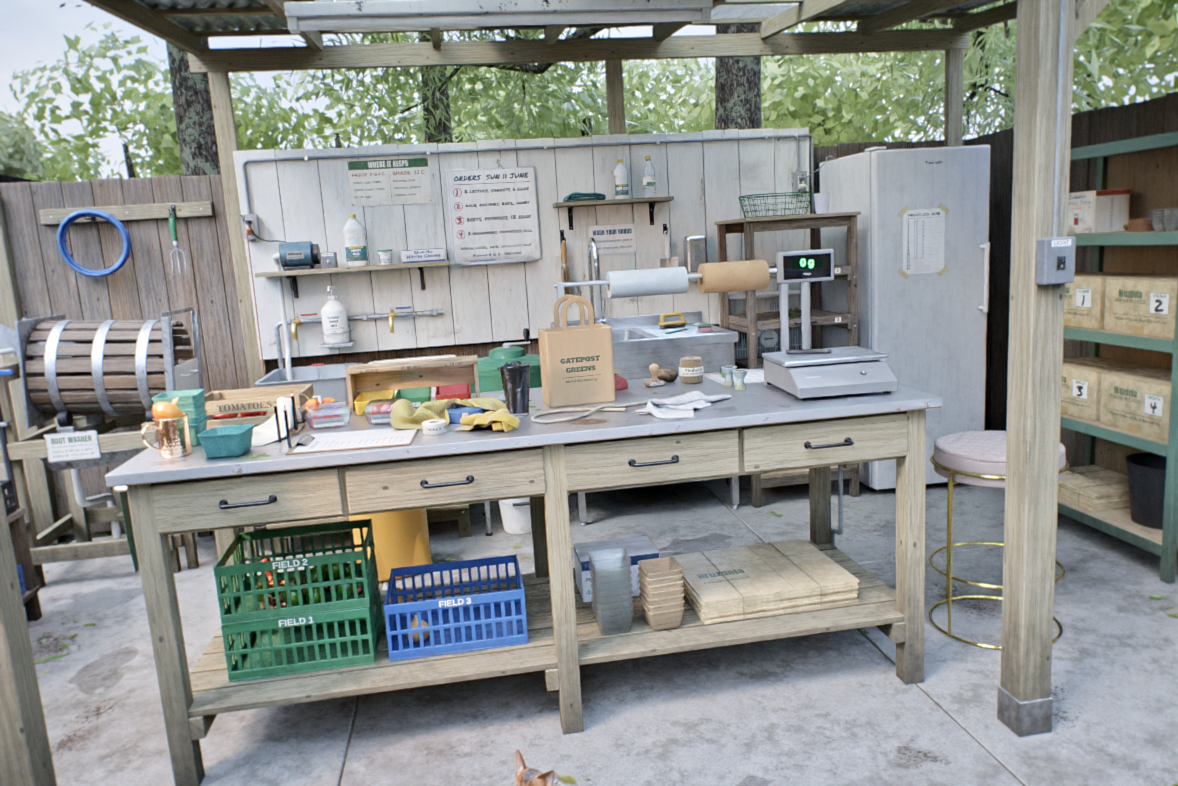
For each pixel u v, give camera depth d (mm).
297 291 4364
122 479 2088
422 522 3712
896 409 2381
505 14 2422
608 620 2644
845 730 2359
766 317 4609
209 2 3544
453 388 2881
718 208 4648
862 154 4186
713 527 4068
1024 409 2142
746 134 4606
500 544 4016
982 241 4219
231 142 4227
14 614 1867
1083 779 2094
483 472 2254
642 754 2306
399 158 4345
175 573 3900
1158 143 3014
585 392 2613
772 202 4690
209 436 2169
